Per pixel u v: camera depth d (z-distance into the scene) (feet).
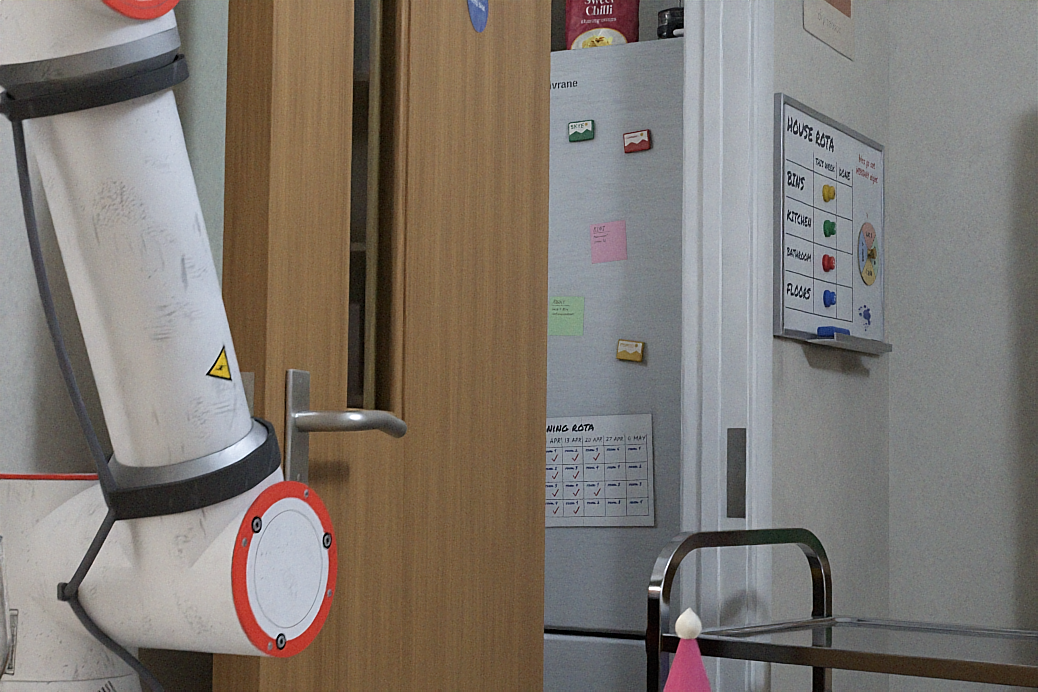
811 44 11.163
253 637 3.736
